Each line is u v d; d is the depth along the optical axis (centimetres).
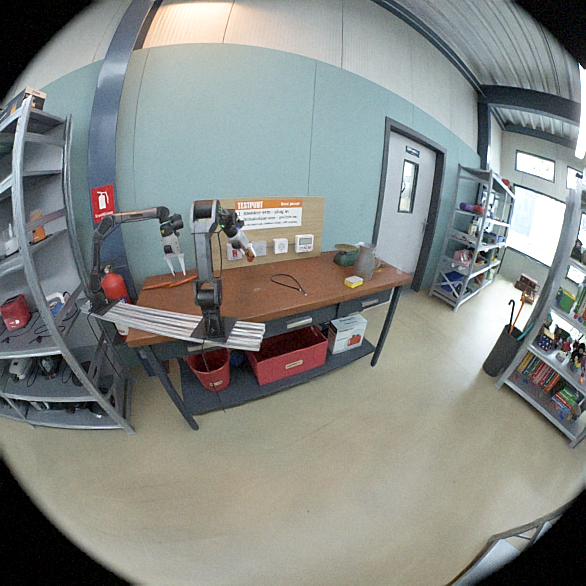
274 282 112.7
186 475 76.7
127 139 80.8
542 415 82.1
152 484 62.9
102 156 68.0
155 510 47.7
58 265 71.4
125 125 75.4
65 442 51.3
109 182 77.1
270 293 102.7
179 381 140.5
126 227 104.4
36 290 39.1
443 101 179.6
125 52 38.6
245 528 54.4
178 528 42.7
